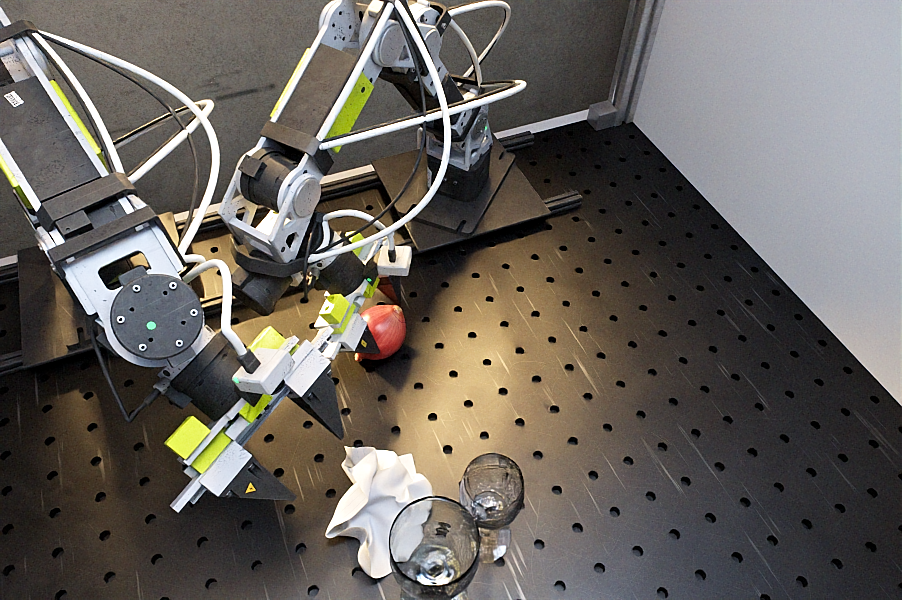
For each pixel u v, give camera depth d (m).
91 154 0.588
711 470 0.870
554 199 1.147
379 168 1.178
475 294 1.042
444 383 0.943
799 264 1.029
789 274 1.054
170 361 0.501
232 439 0.589
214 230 1.116
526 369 0.960
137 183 1.454
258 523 0.817
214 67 1.337
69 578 0.774
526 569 0.789
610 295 1.046
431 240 1.075
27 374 0.939
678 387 0.946
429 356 0.970
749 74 1.010
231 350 0.605
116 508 0.825
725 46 1.038
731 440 0.897
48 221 0.543
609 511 0.834
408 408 0.918
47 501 0.829
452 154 1.072
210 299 1.002
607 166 1.234
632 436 0.898
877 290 0.915
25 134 0.582
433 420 0.921
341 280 0.836
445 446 0.887
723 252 1.107
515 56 1.609
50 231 0.547
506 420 0.909
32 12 1.144
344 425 0.900
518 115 1.748
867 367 0.968
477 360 0.968
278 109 0.732
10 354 0.935
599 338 0.995
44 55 0.616
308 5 1.323
